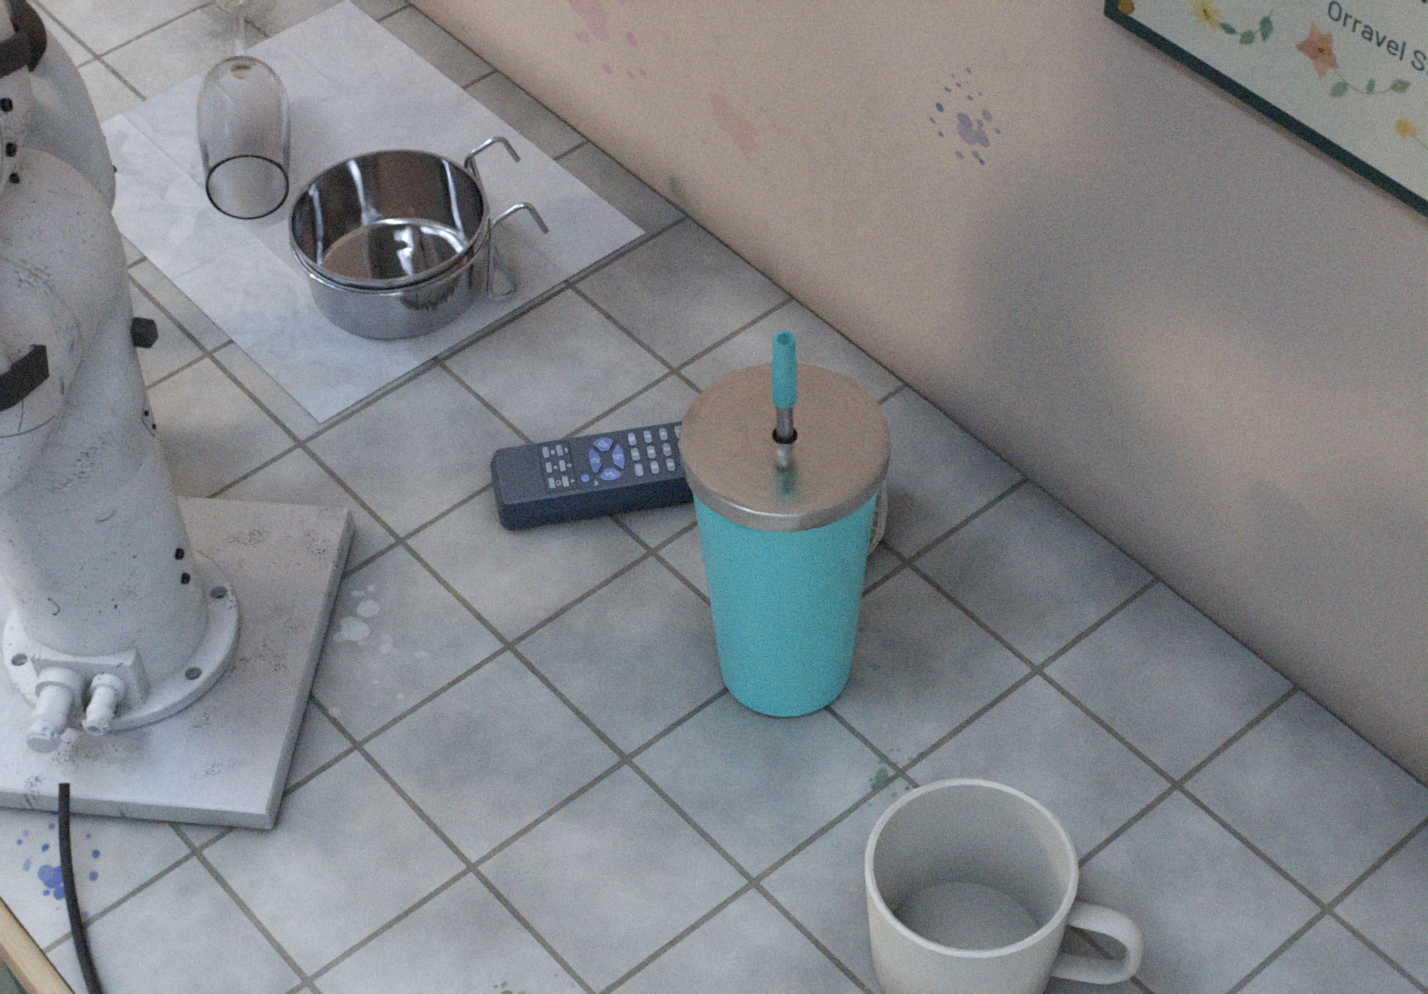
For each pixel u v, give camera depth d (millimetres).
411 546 1342
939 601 1307
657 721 1258
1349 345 1093
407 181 1495
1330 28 985
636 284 1477
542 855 1205
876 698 1264
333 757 1247
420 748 1250
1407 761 1222
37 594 1183
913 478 1366
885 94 1279
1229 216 1112
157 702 1238
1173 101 1101
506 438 1394
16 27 1020
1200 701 1258
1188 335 1183
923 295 1354
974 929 1162
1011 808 1129
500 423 1402
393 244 1504
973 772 1232
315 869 1202
